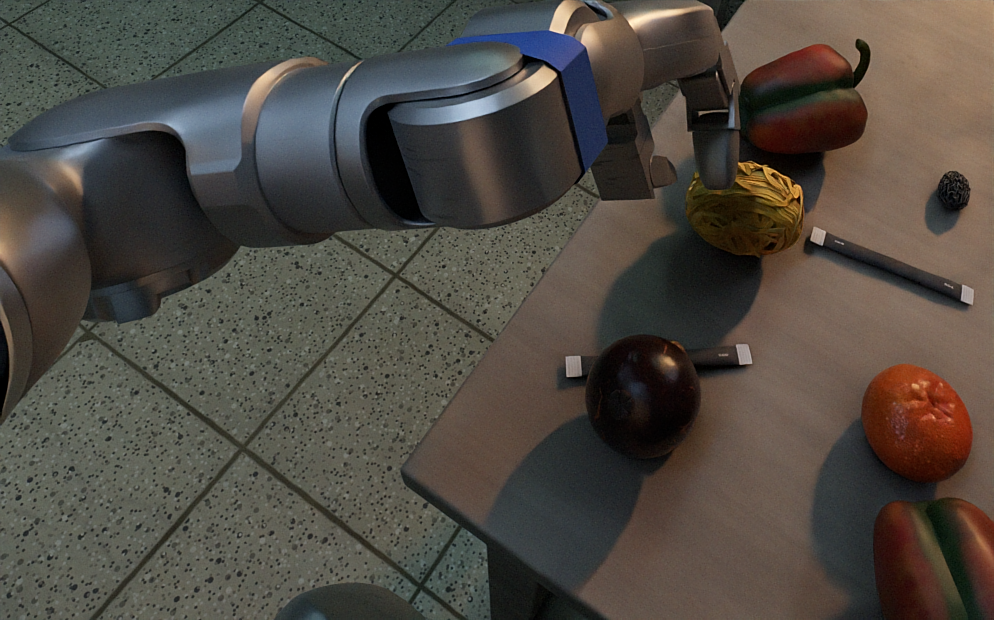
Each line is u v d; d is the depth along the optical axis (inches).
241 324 47.72
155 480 42.08
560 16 11.55
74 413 43.61
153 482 42.01
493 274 51.70
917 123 25.13
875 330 20.51
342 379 46.45
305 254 50.98
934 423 17.24
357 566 40.78
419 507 42.80
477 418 17.97
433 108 9.67
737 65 25.74
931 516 15.93
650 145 15.38
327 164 10.09
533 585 25.17
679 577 16.50
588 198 56.16
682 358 17.12
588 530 16.83
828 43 26.89
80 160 10.31
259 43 61.23
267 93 10.69
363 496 42.80
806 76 22.07
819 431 18.72
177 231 11.05
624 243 21.20
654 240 21.37
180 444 43.29
